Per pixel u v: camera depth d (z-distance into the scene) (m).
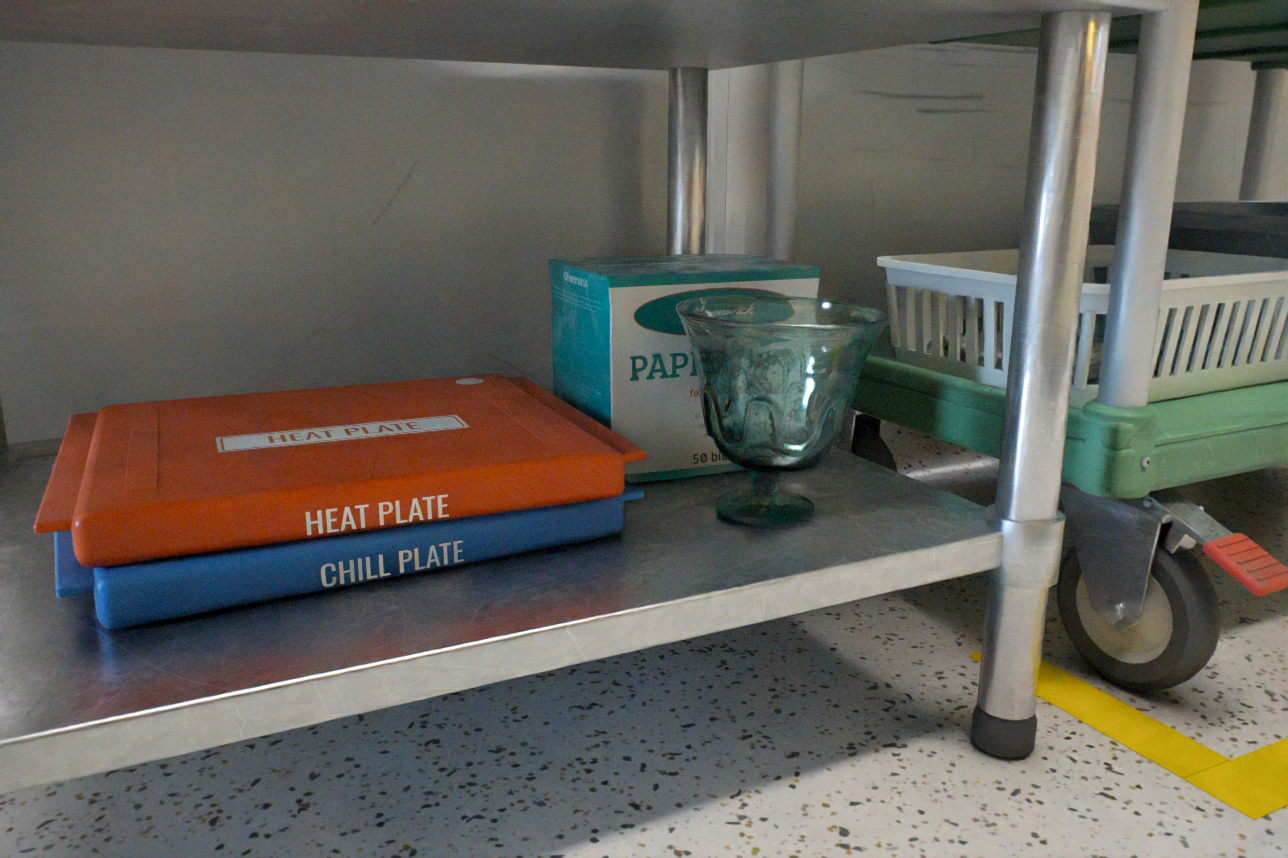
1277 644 0.865
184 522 0.524
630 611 0.545
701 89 0.976
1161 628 0.760
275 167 0.906
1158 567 0.748
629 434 0.741
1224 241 1.053
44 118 0.821
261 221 0.910
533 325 1.048
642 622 0.549
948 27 0.661
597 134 1.033
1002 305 1.032
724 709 0.759
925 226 1.246
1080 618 0.814
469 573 0.591
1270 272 0.841
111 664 0.484
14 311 0.842
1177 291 0.794
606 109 1.031
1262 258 0.966
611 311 0.713
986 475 1.319
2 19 0.642
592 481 0.612
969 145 1.249
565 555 0.618
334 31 0.698
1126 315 0.699
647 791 0.661
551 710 0.757
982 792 0.662
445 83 0.955
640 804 0.648
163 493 0.537
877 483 0.757
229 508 0.532
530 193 1.015
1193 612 0.730
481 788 0.663
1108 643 0.800
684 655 0.841
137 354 0.890
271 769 0.683
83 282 0.859
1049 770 0.686
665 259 0.820
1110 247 1.090
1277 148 1.507
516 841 0.612
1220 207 1.320
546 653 0.527
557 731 0.729
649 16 0.615
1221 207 1.320
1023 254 0.628
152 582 0.517
